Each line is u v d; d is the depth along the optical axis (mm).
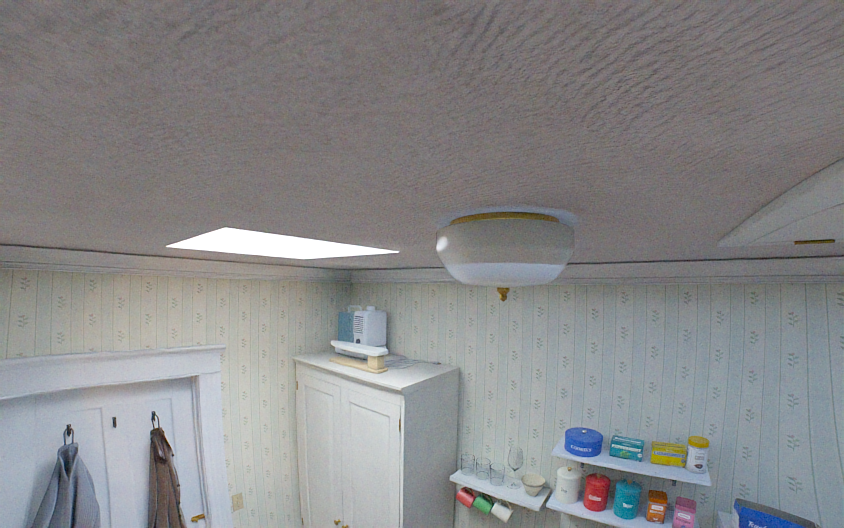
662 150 246
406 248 1025
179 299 1567
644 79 159
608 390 1394
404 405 1477
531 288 1662
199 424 1601
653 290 1310
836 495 884
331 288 2375
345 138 258
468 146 270
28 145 221
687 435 1163
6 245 950
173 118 208
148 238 835
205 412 1618
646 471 1098
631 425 1314
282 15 126
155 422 1488
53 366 1081
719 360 1121
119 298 1333
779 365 983
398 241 868
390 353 2232
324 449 1830
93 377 1201
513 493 1483
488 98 196
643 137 228
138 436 1408
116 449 1308
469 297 1883
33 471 1069
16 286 1012
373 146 274
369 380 1580
